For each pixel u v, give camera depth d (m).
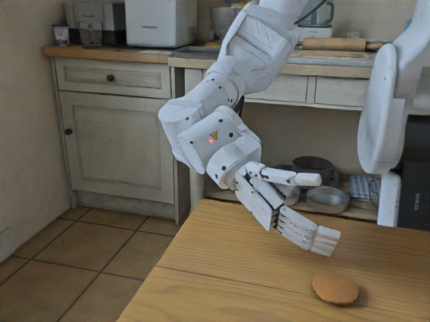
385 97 0.748
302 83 1.639
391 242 0.647
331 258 0.604
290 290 0.537
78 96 2.001
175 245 0.627
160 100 1.895
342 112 2.276
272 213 0.574
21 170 1.888
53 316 1.519
